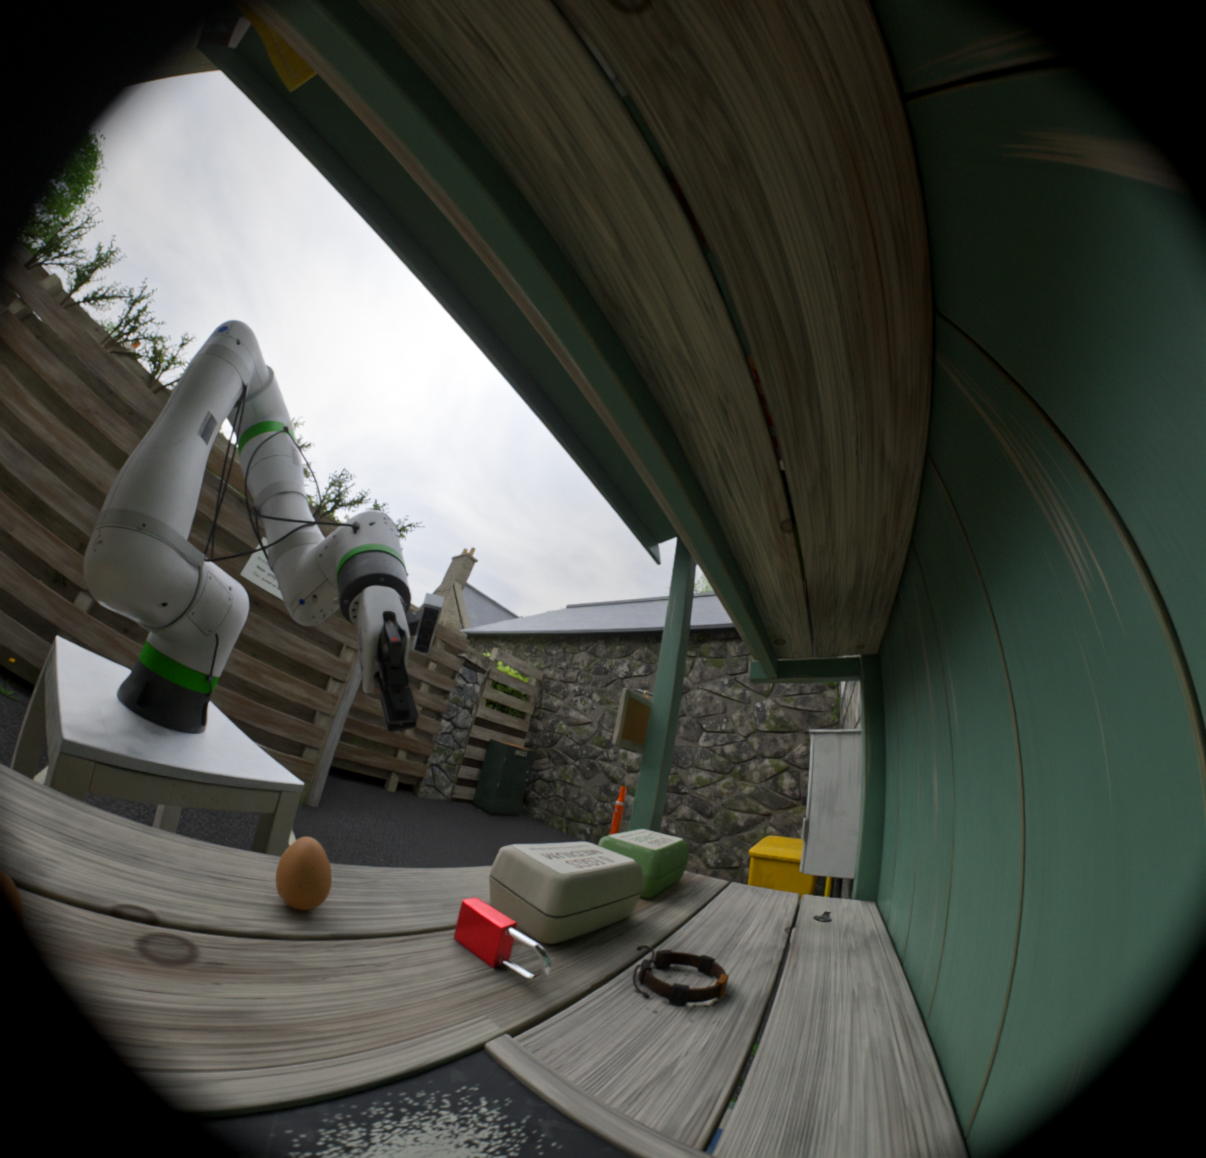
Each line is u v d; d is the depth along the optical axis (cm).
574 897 23.4
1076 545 6.6
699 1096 6.6
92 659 19.7
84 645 64.3
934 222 8.4
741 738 315.5
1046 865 5.6
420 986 11.4
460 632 403.9
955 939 10.1
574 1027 11.5
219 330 28.2
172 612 24.0
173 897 6.3
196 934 5.6
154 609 21.2
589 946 21.8
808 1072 7.1
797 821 245.7
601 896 25.8
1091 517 5.6
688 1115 5.4
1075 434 5.7
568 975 16.9
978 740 14.4
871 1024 9.7
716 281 15.6
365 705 281.4
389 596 36.1
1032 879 6.1
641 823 58.7
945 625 21.2
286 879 12.7
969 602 16.6
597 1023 12.1
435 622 40.9
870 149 7.1
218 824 84.7
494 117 8.5
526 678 480.1
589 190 11.9
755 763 294.3
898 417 18.8
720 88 6.7
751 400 21.5
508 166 10.9
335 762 251.0
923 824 21.8
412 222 38.9
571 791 376.7
